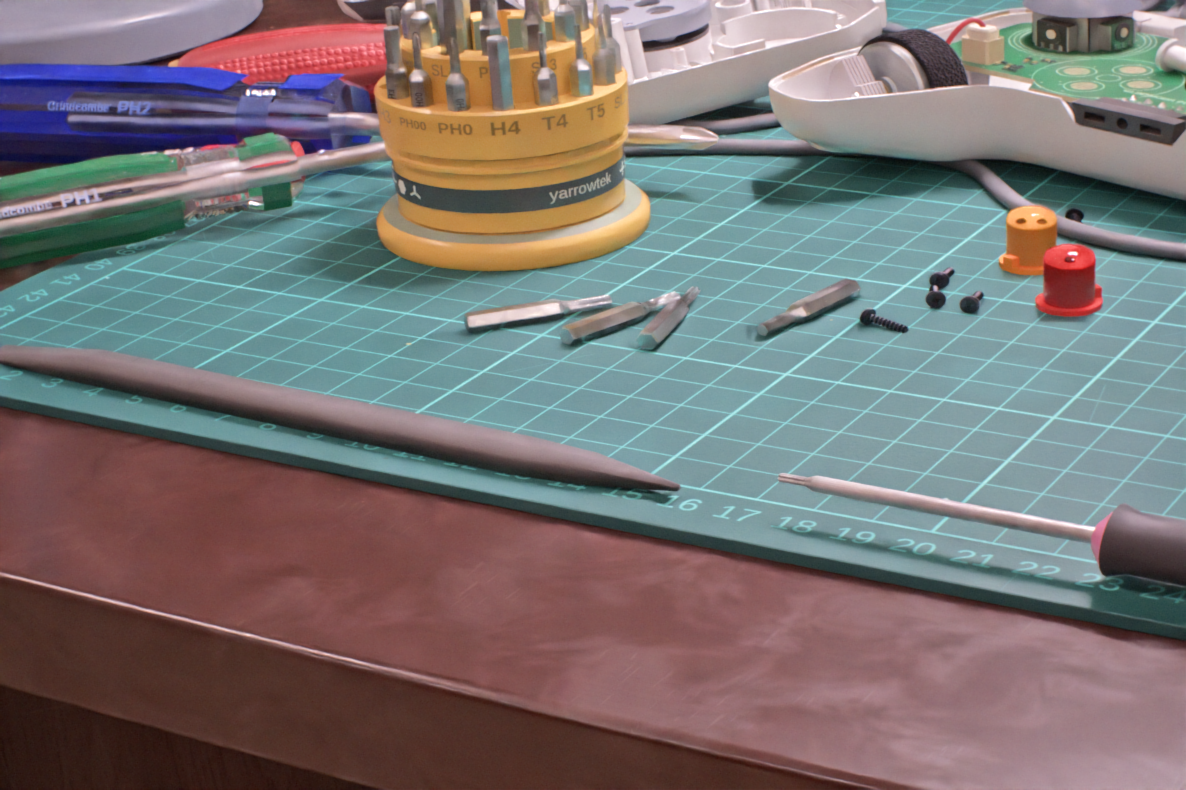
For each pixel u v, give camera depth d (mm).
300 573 407
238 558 413
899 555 396
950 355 469
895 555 396
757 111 616
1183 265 506
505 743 372
